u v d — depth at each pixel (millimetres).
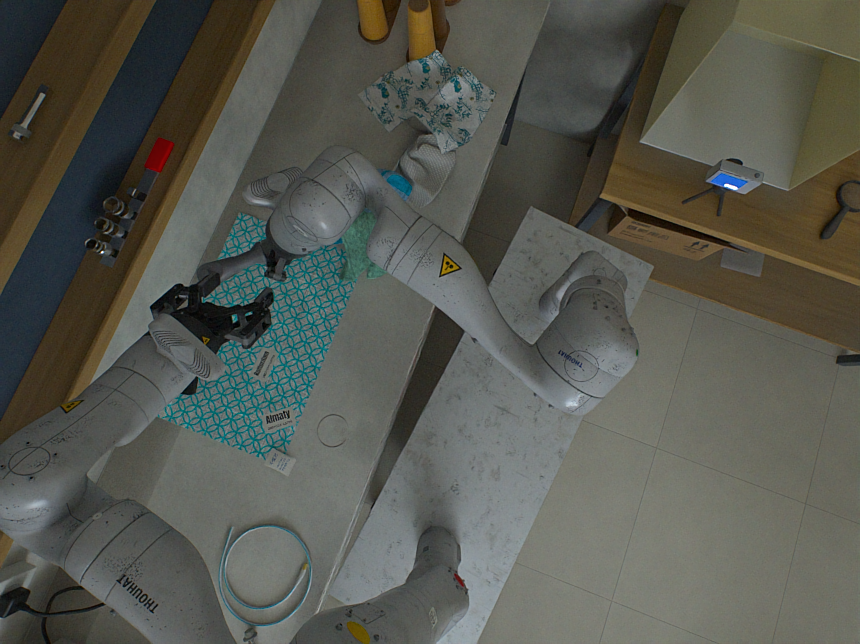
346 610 443
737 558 1728
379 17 1069
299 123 1105
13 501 362
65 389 703
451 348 1865
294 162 1089
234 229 1063
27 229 540
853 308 1711
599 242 1168
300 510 966
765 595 1707
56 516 401
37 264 666
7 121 555
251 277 1044
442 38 1120
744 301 1720
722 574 1720
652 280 1749
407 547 1060
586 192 1795
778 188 1169
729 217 1159
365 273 1045
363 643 402
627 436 1803
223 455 986
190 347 489
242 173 1086
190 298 598
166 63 758
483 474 1083
